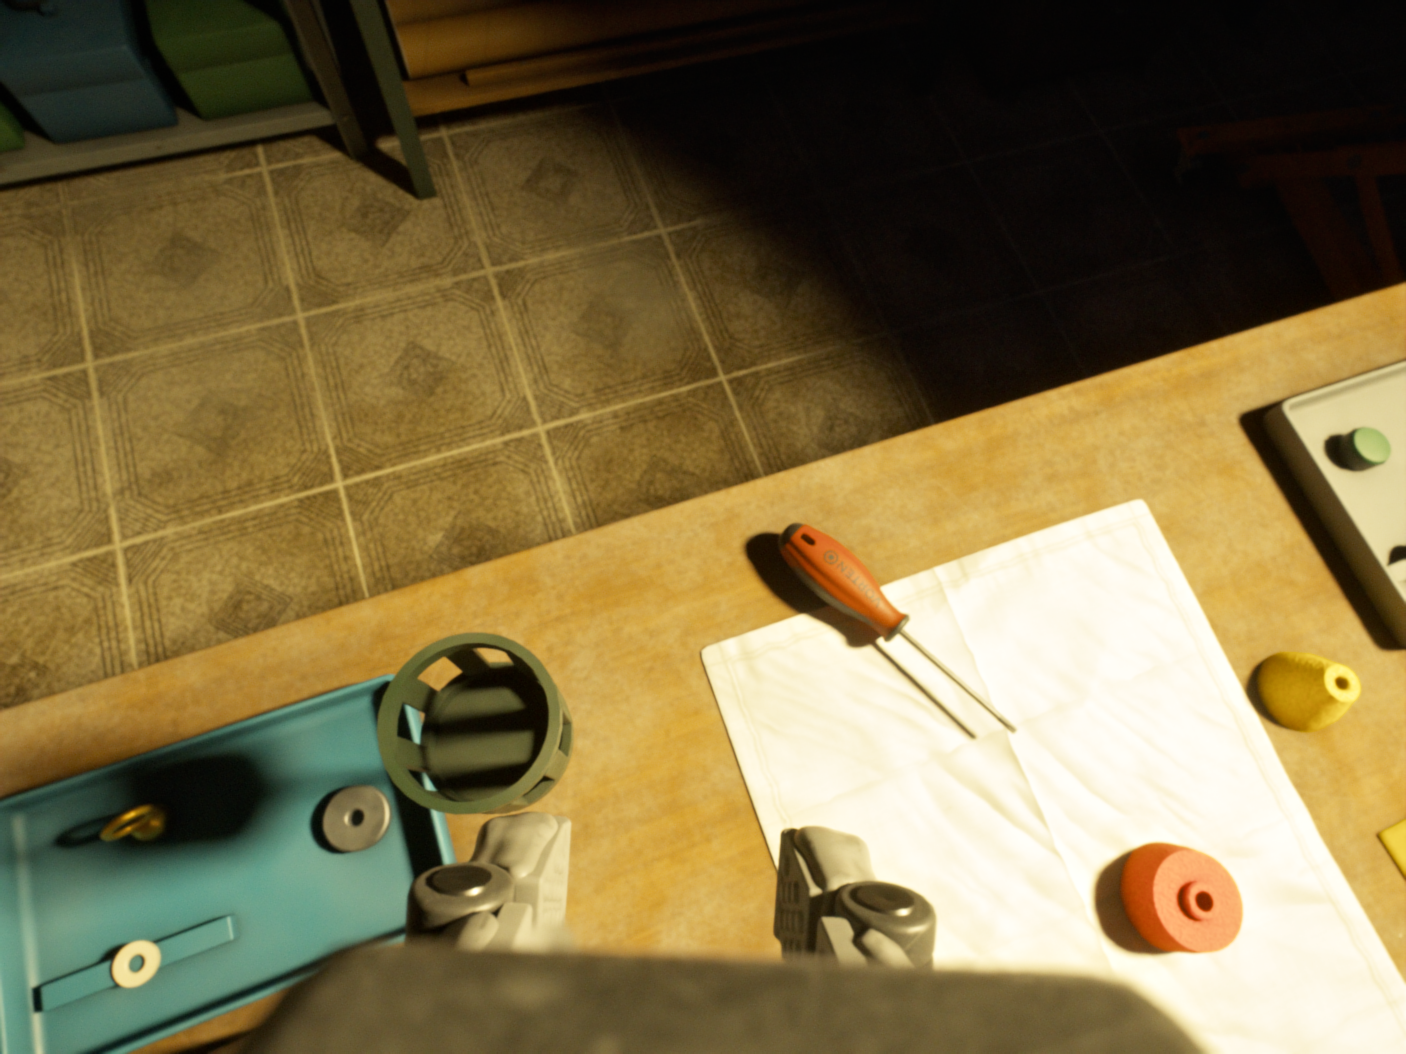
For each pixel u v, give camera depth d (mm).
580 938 355
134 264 1396
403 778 210
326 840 354
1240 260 1647
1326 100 1828
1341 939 385
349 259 1441
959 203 1623
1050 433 464
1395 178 1768
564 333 1434
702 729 389
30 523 1234
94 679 1169
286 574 1246
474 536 1295
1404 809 411
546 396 1390
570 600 404
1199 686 421
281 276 1416
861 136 1656
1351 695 396
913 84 1702
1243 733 414
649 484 1355
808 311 1500
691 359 1442
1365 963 383
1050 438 462
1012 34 1609
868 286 1533
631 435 1381
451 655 232
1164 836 393
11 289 1358
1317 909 389
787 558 407
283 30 1286
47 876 339
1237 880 390
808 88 1685
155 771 356
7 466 1259
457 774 263
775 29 1491
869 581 397
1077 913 376
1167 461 465
